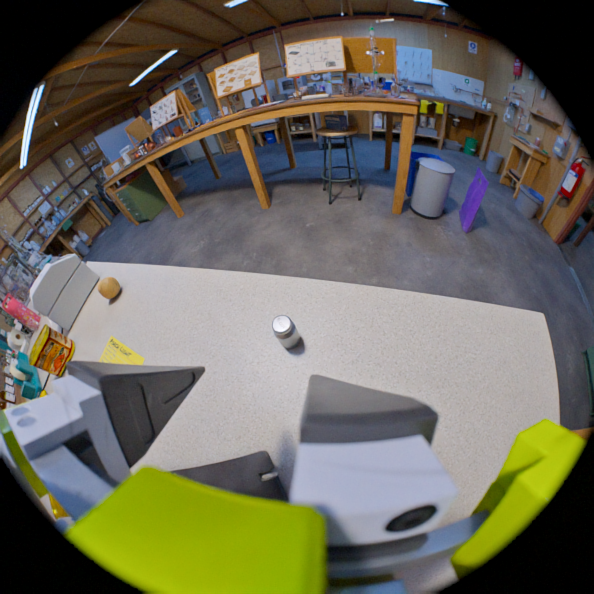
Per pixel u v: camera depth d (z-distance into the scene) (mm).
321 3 854
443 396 142
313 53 775
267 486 124
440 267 1063
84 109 1712
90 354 257
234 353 213
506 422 103
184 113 1375
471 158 1979
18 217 1336
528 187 1042
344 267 1208
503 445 92
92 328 295
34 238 1791
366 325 201
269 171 2326
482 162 1889
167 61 1714
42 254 2034
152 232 2139
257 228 1611
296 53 799
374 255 1215
